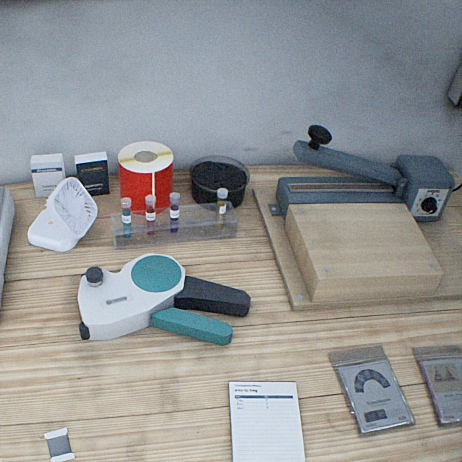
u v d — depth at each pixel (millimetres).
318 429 754
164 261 886
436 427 745
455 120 1012
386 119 1014
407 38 860
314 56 896
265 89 956
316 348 834
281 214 985
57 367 828
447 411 752
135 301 842
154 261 887
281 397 777
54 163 991
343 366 813
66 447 750
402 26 841
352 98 973
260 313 876
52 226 972
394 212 912
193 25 840
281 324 862
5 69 879
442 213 1020
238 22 838
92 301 844
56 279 930
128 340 852
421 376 797
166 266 880
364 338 842
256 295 897
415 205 936
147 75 920
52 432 763
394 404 764
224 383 803
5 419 779
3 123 974
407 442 734
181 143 1054
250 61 905
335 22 837
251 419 759
